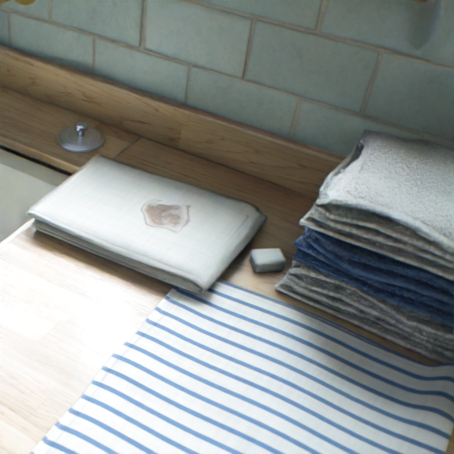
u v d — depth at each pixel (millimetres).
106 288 800
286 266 830
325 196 698
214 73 929
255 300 783
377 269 713
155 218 843
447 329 706
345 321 767
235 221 843
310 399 687
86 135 1013
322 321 761
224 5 868
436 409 670
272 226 883
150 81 991
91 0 971
